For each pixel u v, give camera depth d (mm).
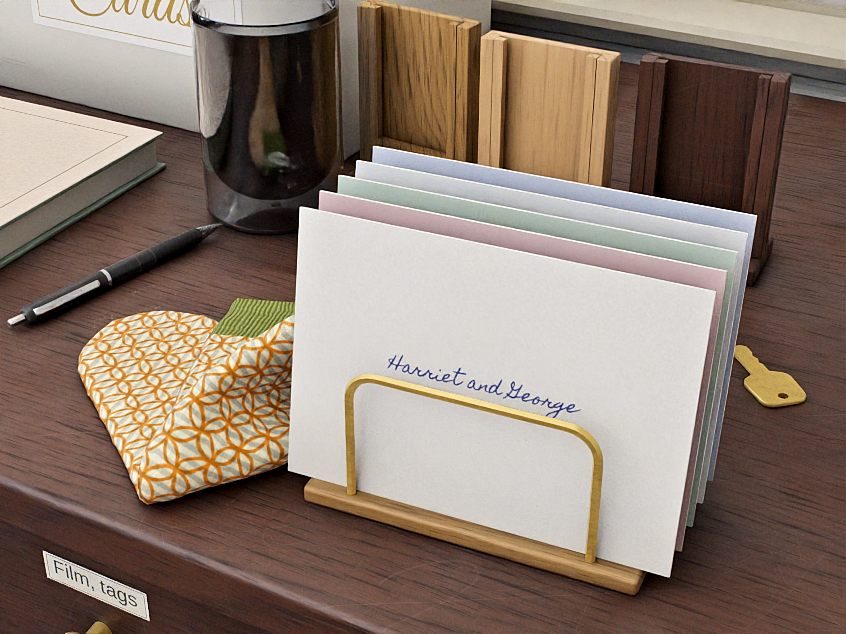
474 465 529
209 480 557
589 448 493
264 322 672
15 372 645
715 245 514
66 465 582
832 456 589
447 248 506
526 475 521
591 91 710
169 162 852
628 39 1022
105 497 564
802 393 627
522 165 761
